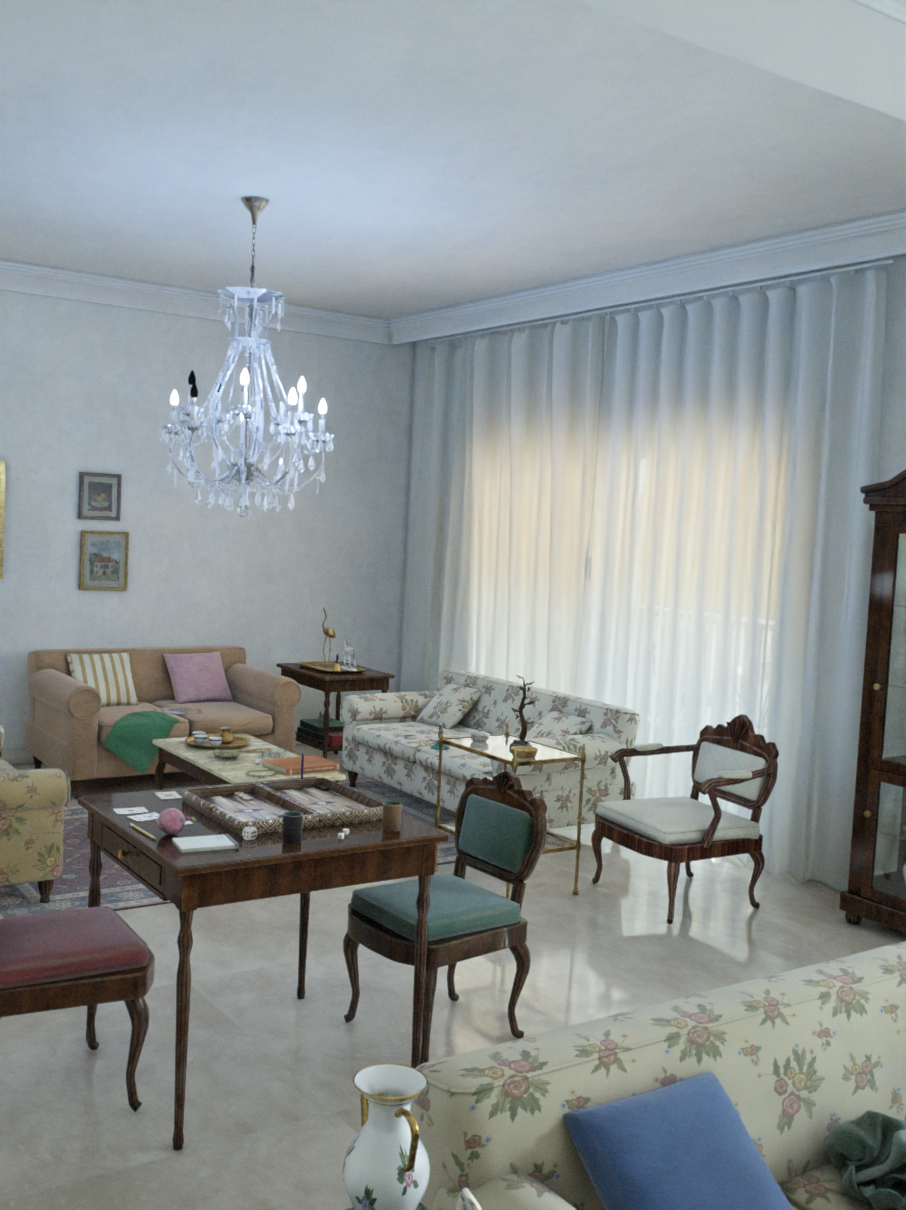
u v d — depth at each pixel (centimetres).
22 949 312.2
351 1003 382.9
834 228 531.9
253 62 373.8
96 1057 352.4
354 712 704.8
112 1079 339.5
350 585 857.6
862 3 276.3
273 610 825.6
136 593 770.9
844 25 288.2
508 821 380.4
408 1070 170.5
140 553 770.1
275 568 823.8
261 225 586.7
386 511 869.0
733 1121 209.5
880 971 254.2
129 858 328.3
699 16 287.2
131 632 771.2
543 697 665.4
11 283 711.1
